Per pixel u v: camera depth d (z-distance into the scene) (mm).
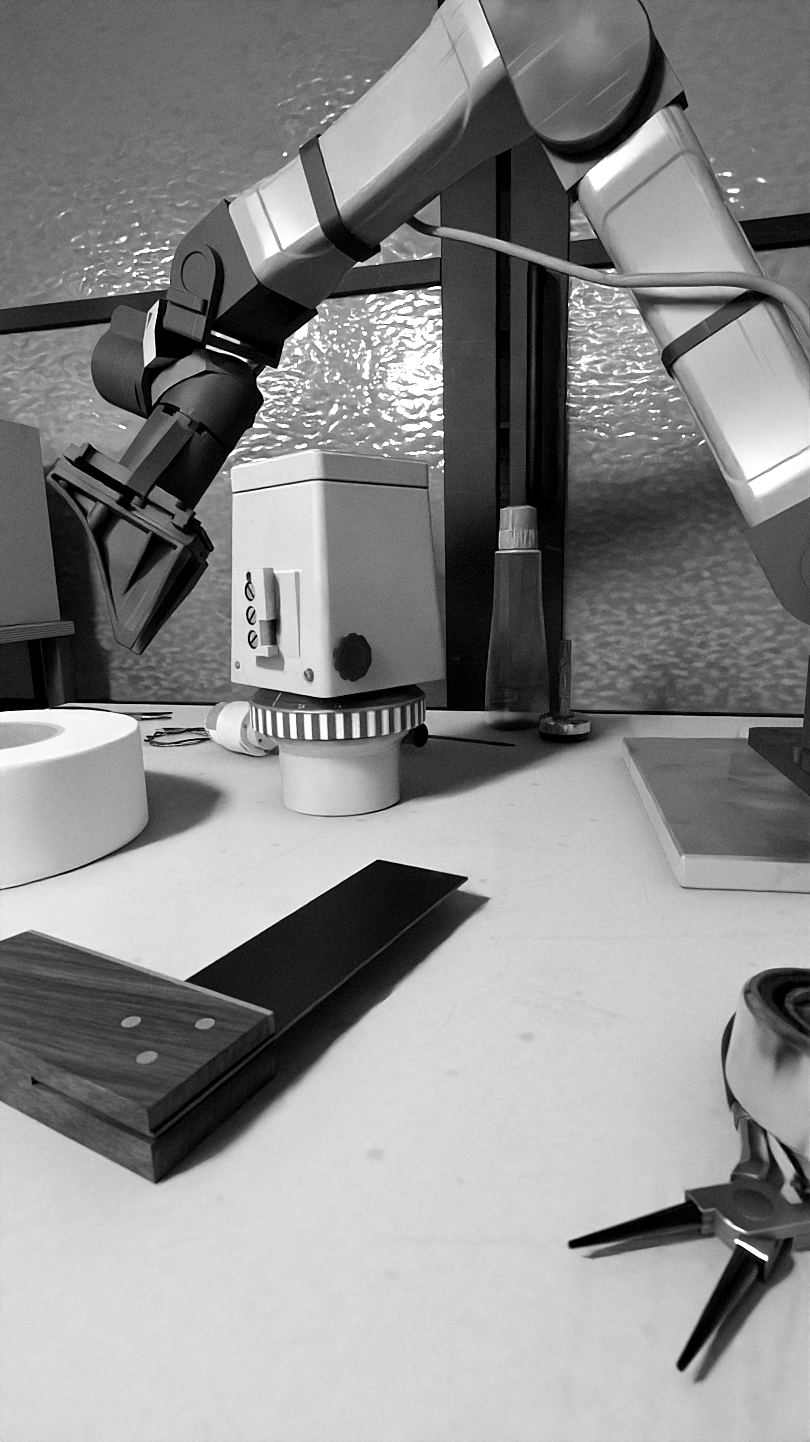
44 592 936
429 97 408
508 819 400
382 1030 219
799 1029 163
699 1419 117
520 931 276
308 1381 124
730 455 373
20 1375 126
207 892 316
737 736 579
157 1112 163
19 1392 123
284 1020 202
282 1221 155
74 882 330
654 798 382
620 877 322
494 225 837
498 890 312
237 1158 172
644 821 392
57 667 953
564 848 357
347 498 368
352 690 379
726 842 318
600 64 351
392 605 393
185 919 292
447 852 355
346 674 373
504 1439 115
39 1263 146
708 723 628
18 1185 165
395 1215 156
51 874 334
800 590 364
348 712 383
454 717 679
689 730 604
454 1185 163
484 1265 144
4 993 207
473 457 891
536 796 439
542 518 887
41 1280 143
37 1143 178
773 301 358
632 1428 116
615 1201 158
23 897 315
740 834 327
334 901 275
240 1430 117
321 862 346
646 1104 186
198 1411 120
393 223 464
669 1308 135
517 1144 174
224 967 230
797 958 253
